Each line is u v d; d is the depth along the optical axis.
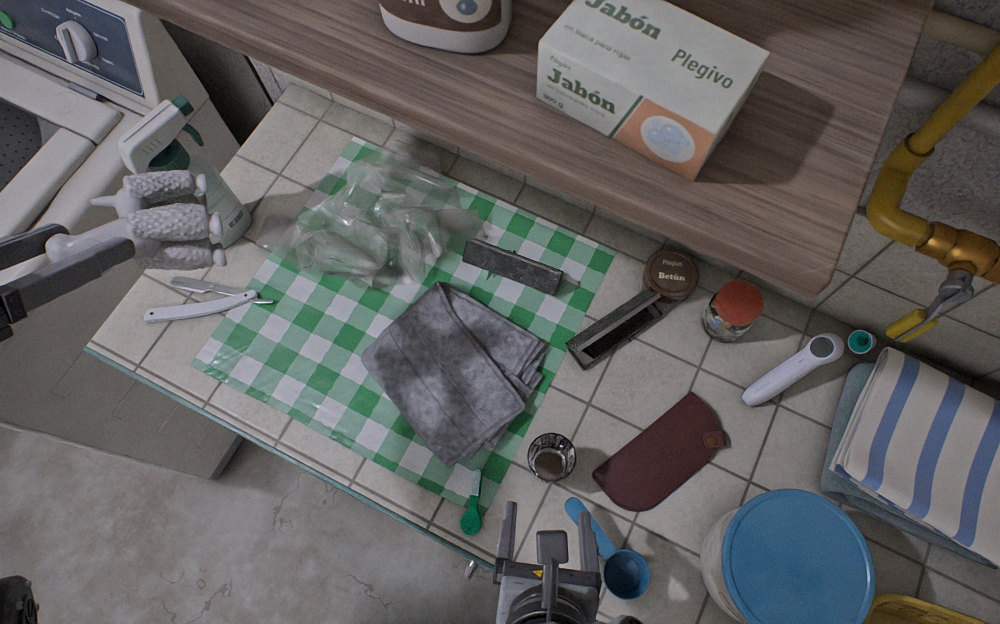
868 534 0.781
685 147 0.324
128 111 0.960
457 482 0.796
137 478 1.652
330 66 0.368
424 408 0.804
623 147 0.351
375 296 0.881
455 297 0.855
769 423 0.827
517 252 0.906
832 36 0.380
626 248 0.912
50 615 1.540
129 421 1.202
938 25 0.468
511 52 0.373
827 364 0.856
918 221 0.535
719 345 0.863
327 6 0.383
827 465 0.787
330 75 0.370
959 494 0.732
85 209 0.911
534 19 0.382
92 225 0.931
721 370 0.851
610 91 0.322
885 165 0.560
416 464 0.803
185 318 0.868
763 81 0.368
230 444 1.600
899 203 0.545
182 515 1.622
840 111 0.361
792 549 0.657
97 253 0.466
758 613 0.636
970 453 0.752
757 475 0.804
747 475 0.804
